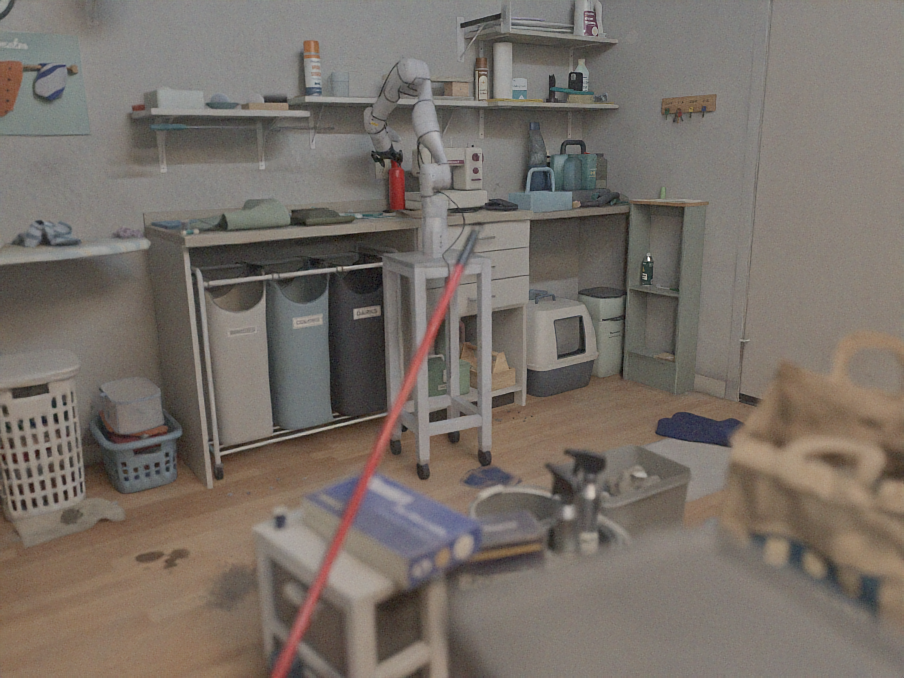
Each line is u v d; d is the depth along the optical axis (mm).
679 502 2170
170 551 2277
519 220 3261
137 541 2340
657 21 3568
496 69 3564
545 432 3184
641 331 3889
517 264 3303
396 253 2802
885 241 2868
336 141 3266
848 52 2873
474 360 3654
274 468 2866
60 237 2374
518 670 533
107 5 2664
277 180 3148
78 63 2638
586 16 3728
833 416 1280
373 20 3256
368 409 3138
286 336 2866
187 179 2938
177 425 2769
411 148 3488
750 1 3167
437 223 2651
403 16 3334
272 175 3131
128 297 2897
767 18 3108
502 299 3293
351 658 1358
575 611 600
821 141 3011
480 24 3457
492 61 3653
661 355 3721
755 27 3157
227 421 2797
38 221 2479
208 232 2574
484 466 2852
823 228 3059
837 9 2883
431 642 1475
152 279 2909
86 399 2881
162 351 2956
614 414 3385
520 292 3345
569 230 4167
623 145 3856
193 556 2246
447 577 1493
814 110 3016
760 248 3307
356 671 1353
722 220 3441
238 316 2720
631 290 3782
